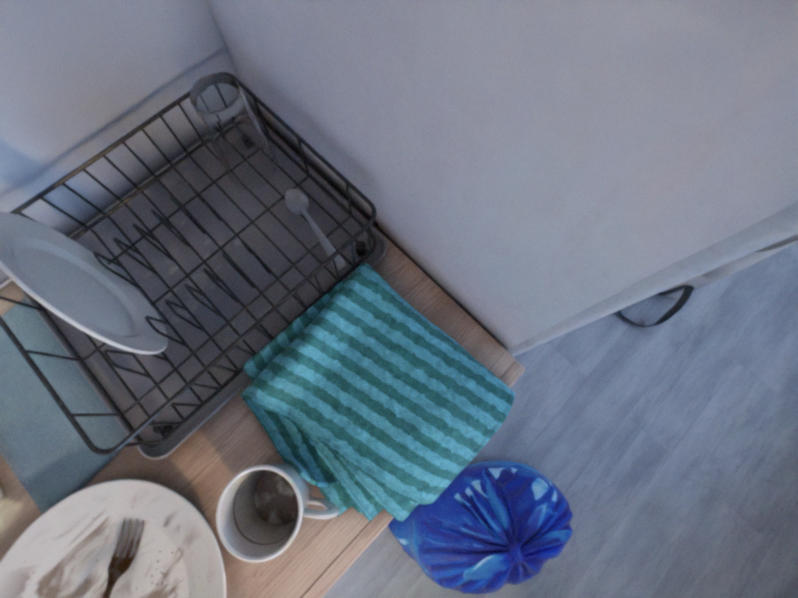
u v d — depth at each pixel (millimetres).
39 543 436
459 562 904
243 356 513
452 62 250
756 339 1473
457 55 243
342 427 461
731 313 1502
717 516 1297
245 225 569
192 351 490
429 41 252
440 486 483
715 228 196
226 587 440
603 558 1258
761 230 209
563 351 1454
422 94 294
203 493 468
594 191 236
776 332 1482
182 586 434
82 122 471
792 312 1505
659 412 1392
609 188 227
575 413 1389
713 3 141
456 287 513
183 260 552
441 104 286
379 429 460
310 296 538
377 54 300
